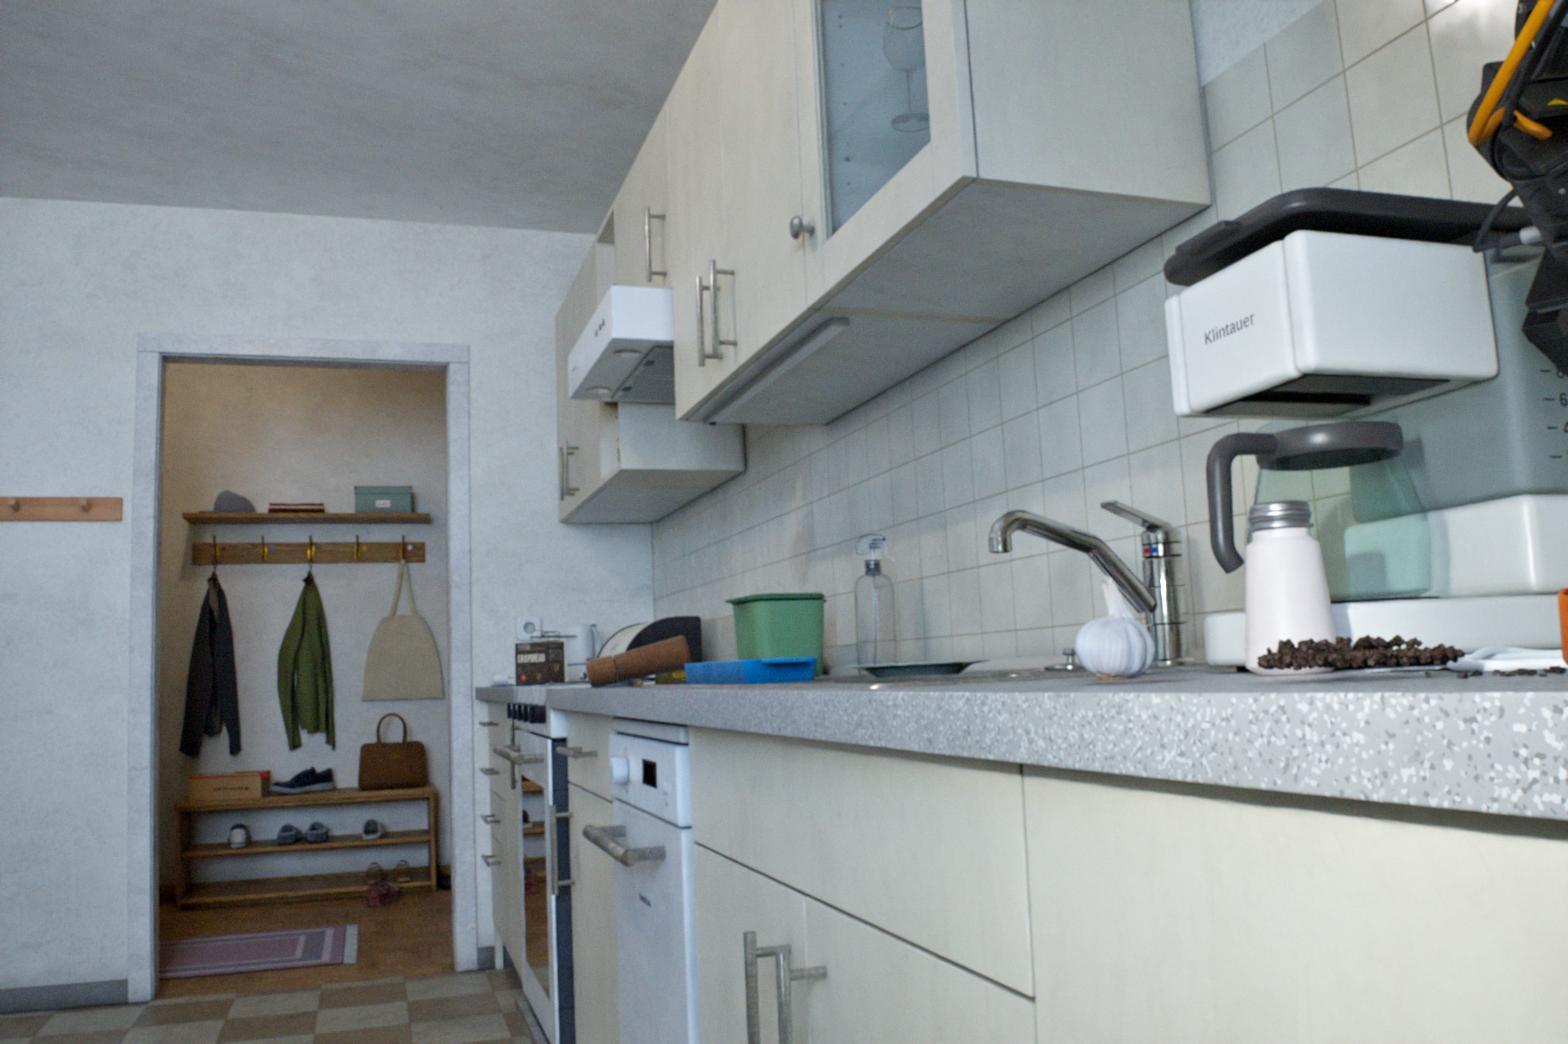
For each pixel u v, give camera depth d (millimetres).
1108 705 568
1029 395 1816
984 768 762
